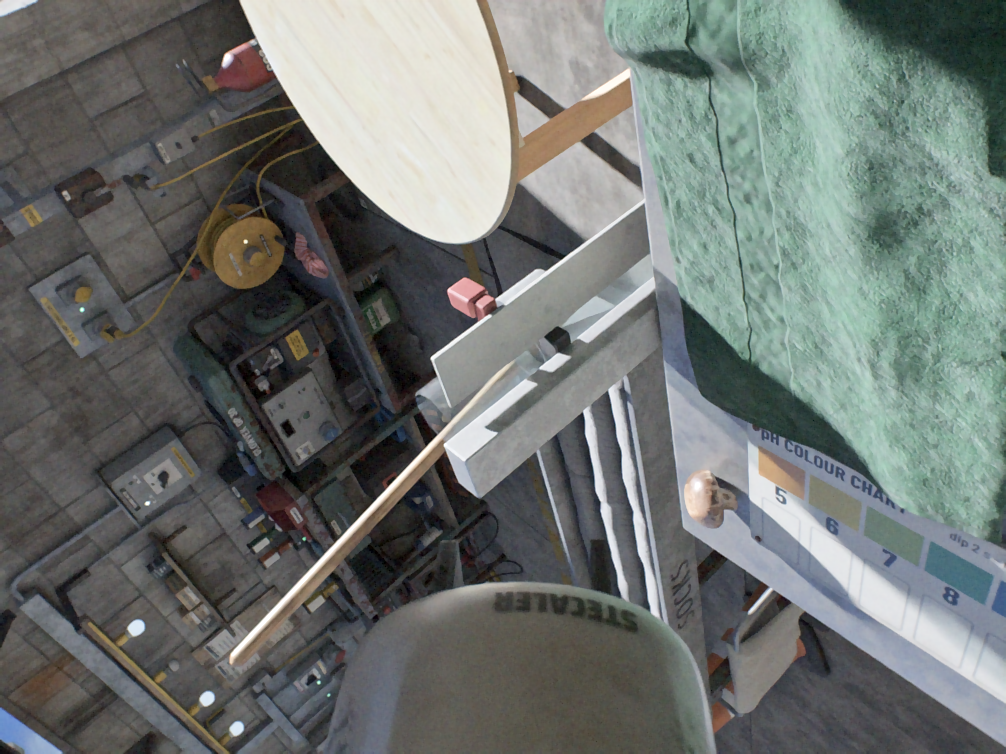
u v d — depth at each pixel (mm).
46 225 3029
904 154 341
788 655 2014
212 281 3548
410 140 1616
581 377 570
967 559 491
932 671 595
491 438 535
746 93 409
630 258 608
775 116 405
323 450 3625
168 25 3021
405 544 5103
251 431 3359
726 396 571
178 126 2826
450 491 5036
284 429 3425
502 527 4630
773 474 594
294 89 1904
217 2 3099
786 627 1854
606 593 180
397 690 150
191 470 3711
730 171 450
